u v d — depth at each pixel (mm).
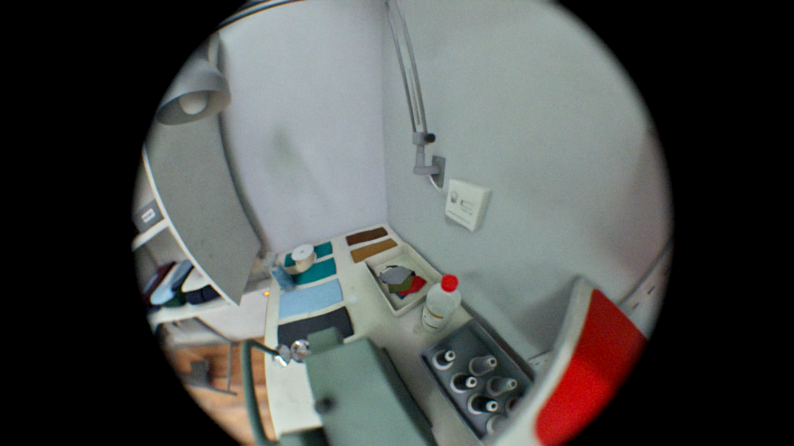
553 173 136
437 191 389
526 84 111
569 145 102
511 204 215
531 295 201
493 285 287
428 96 291
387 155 605
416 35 208
